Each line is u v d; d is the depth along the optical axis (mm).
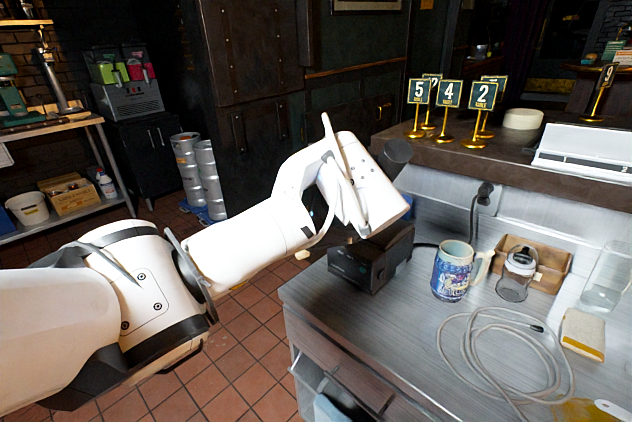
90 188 2547
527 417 514
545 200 784
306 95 1895
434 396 552
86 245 252
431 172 973
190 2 1314
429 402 553
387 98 2359
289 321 823
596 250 738
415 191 1041
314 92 1944
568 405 526
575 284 761
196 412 1306
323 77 1948
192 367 1487
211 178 2256
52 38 2480
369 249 751
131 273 260
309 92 1905
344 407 1119
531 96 6095
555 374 568
